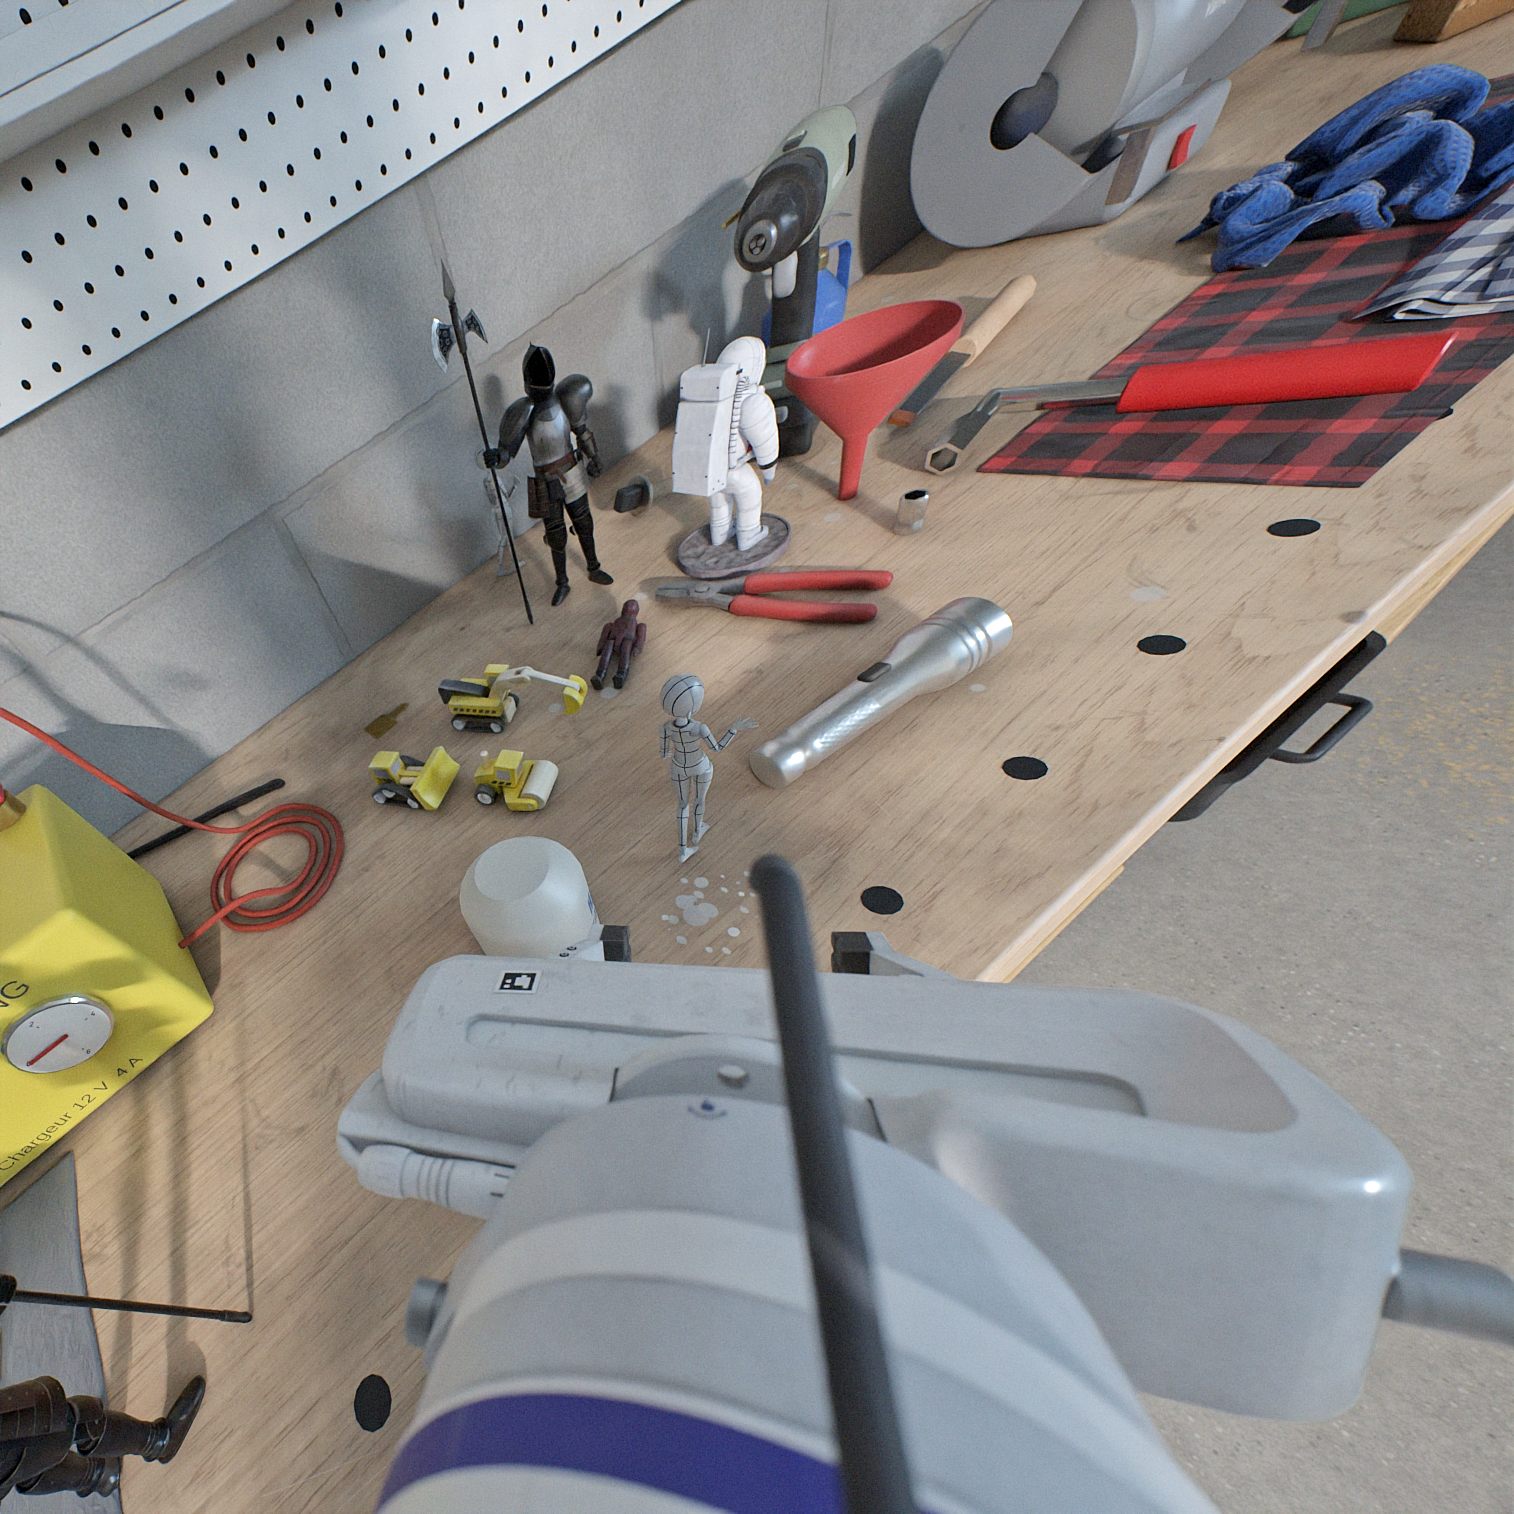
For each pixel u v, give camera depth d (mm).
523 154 583
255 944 500
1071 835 340
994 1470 61
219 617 631
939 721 409
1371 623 379
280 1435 299
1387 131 560
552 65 544
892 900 349
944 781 382
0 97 337
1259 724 359
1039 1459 63
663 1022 175
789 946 68
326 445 608
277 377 560
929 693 424
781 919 70
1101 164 668
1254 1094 123
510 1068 166
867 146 779
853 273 862
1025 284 657
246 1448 301
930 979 176
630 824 443
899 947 334
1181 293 596
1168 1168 109
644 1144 101
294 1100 402
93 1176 421
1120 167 641
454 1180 151
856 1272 51
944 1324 73
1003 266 746
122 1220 394
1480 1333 106
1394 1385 737
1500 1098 837
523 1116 156
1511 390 419
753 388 495
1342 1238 104
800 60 684
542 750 521
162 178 450
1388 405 441
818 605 493
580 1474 62
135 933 421
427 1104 167
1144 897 1081
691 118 650
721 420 490
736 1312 72
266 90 458
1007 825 354
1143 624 402
